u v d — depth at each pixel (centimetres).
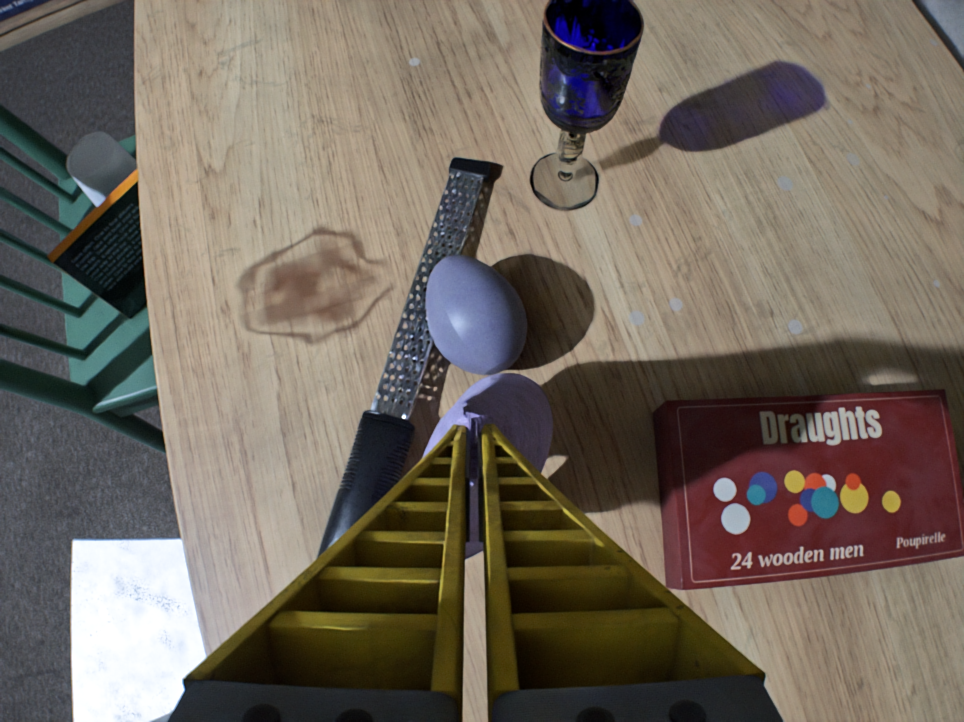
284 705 6.9
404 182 45.6
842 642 35.3
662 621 8.6
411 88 48.3
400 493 13.3
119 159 68.8
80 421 118.7
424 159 46.1
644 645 8.7
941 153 46.2
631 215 44.4
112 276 68.3
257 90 48.7
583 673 8.8
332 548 10.8
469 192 44.2
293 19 51.1
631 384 40.7
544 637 8.6
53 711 101.3
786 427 36.1
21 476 115.3
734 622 36.0
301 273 43.4
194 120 48.0
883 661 34.8
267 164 46.4
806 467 35.4
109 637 53.7
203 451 39.8
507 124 47.0
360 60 49.3
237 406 40.7
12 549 110.8
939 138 46.7
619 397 40.4
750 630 35.8
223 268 43.8
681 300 42.4
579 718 6.6
